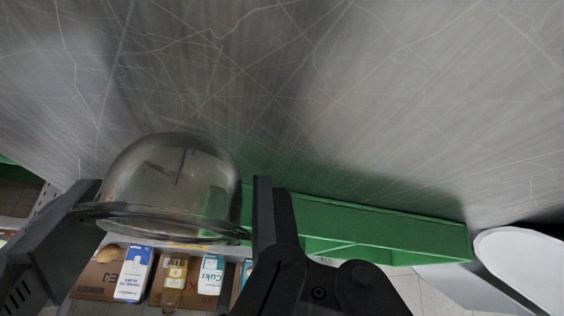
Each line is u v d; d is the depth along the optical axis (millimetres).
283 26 58
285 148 107
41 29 65
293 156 113
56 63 75
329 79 71
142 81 79
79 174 159
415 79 68
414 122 84
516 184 117
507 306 275
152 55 69
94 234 103
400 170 116
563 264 203
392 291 65
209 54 67
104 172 152
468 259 163
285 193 105
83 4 58
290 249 75
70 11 60
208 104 86
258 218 87
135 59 71
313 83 73
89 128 108
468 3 50
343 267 70
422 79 68
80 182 103
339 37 59
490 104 74
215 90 79
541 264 202
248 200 142
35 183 1553
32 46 70
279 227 89
